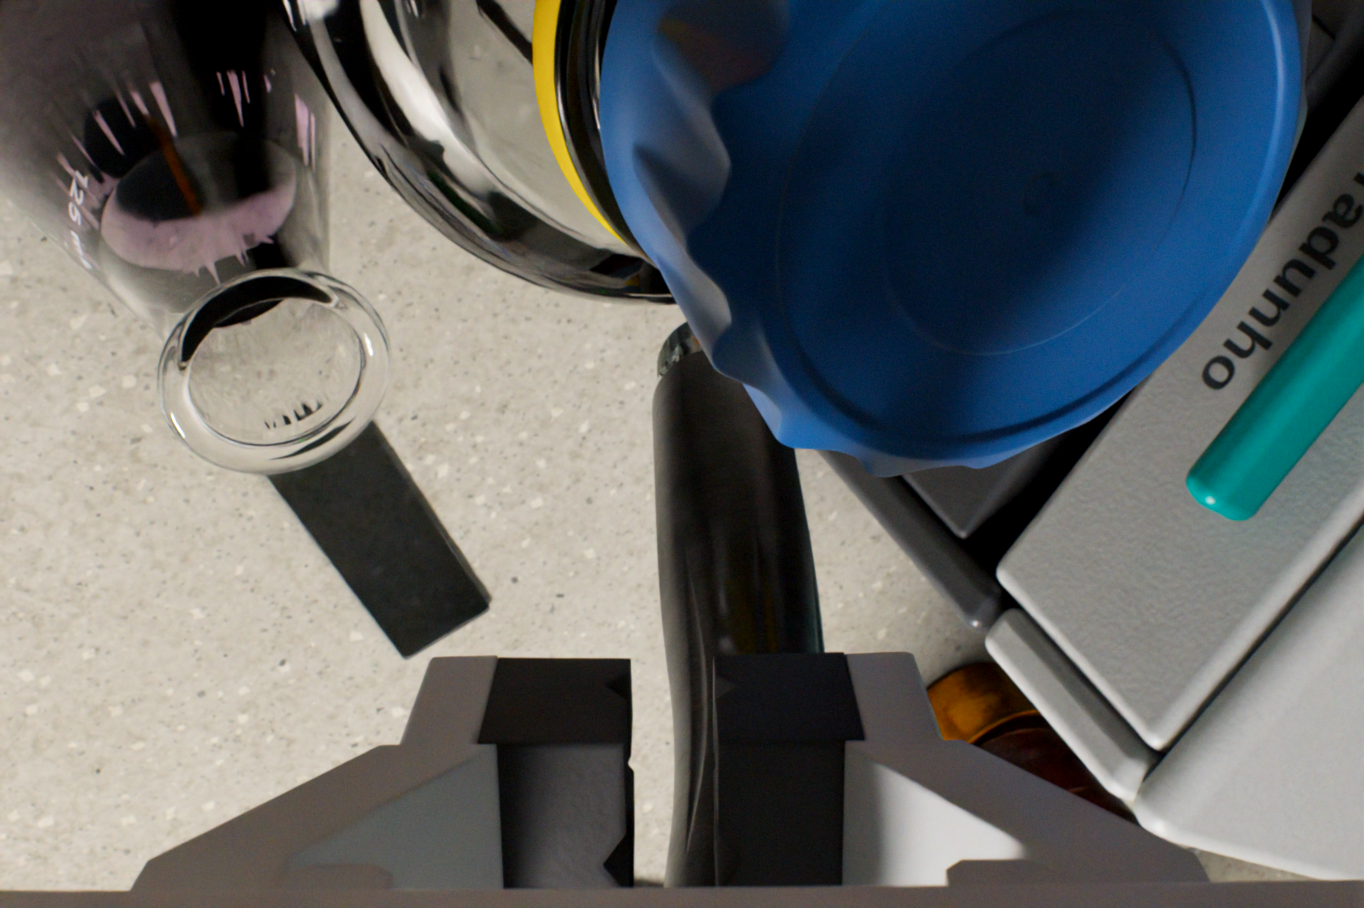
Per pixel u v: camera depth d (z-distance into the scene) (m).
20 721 0.378
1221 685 0.303
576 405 0.394
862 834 0.104
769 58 0.110
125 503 0.358
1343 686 0.298
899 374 0.128
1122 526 0.326
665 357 0.213
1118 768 0.311
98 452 0.348
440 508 0.394
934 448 0.133
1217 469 0.295
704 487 0.178
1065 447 0.354
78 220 0.252
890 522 0.373
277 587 0.387
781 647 0.154
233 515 0.371
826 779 0.106
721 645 0.155
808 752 0.105
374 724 0.425
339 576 0.393
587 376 0.390
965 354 0.129
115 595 0.370
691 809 0.136
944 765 0.100
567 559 0.420
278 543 0.380
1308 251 0.312
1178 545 0.315
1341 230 0.308
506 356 0.377
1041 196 0.123
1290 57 0.125
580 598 0.430
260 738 0.411
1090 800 0.469
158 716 0.394
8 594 0.358
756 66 0.111
